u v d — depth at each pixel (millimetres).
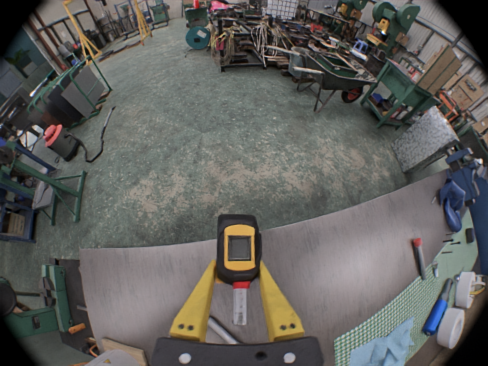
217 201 1176
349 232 265
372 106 1521
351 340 173
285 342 56
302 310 214
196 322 75
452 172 322
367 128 1543
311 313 210
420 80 689
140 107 1599
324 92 1754
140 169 1271
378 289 214
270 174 1263
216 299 224
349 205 1171
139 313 201
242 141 1378
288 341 56
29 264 752
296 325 71
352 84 1131
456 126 1588
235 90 1670
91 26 2854
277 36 1419
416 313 164
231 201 1178
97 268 225
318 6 2701
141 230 1076
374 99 1474
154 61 2164
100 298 200
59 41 1722
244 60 1922
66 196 1150
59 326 181
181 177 1244
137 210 1134
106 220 1087
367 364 130
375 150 1414
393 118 1463
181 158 1310
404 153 1266
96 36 3146
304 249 256
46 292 209
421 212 275
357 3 2205
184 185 1219
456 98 1345
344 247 255
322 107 1513
